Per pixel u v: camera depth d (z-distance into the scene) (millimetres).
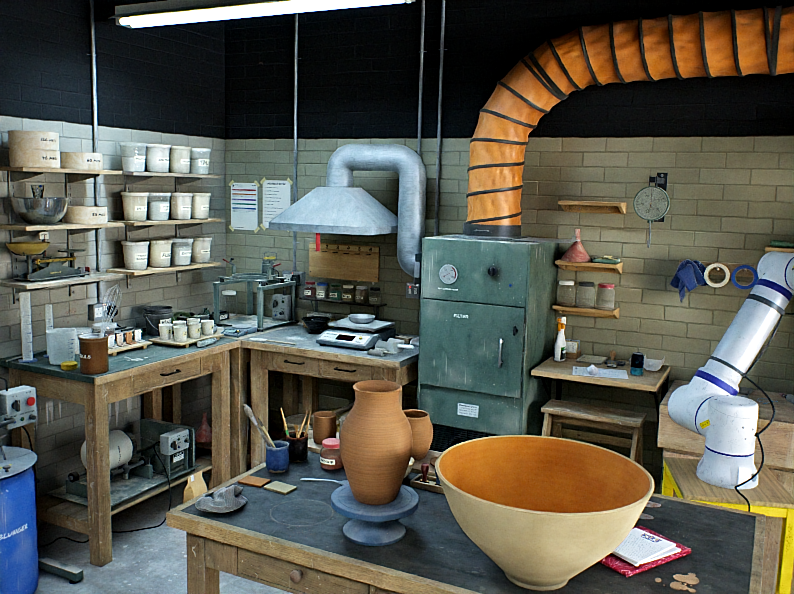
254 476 2550
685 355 3784
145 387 3630
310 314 4566
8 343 3629
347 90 4455
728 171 3601
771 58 3161
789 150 3478
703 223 3677
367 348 3960
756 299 2791
